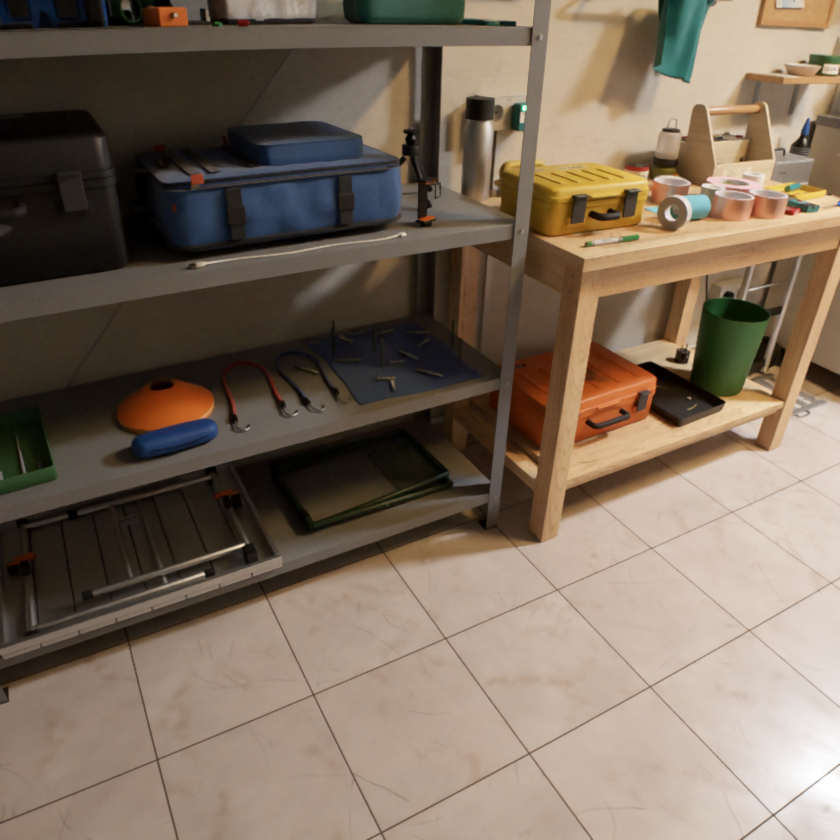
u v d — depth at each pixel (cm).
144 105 130.3
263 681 137.5
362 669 140.6
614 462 174.1
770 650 146.1
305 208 118.4
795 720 131.4
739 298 226.4
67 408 139.6
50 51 86.0
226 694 134.6
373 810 115.7
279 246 121.0
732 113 187.7
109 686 135.2
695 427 189.1
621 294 221.6
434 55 151.1
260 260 114.5
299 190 116.5
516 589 160.6
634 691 137.1
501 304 198.9
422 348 166.1
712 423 191.1
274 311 165.1
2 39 82.9
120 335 149.7
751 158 198.6
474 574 164.5
